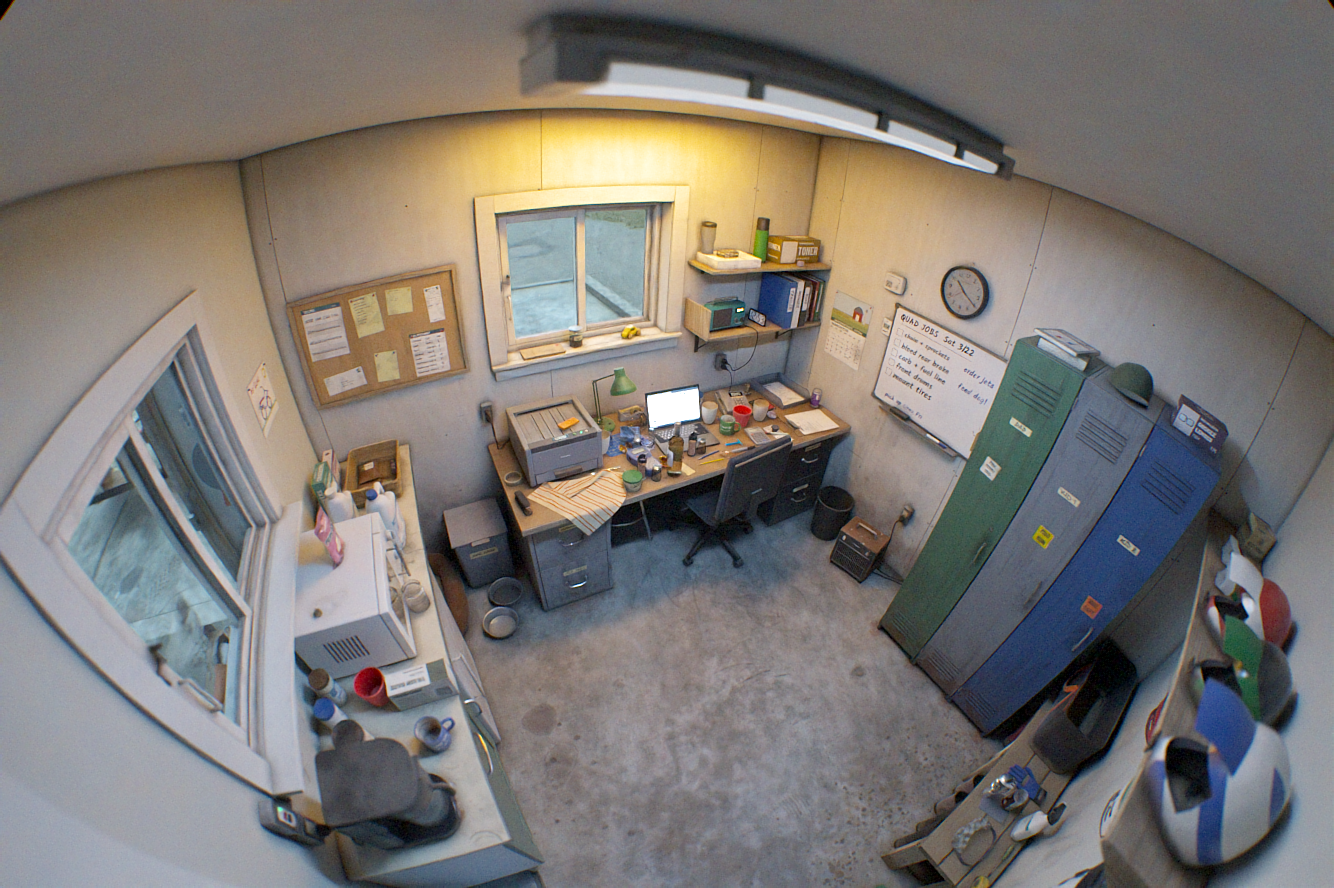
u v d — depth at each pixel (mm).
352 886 720
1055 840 930
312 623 1086
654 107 1730
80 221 332
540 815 1630
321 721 1009
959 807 1273
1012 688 1694
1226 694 333
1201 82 122
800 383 3261
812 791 1767
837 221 2536
